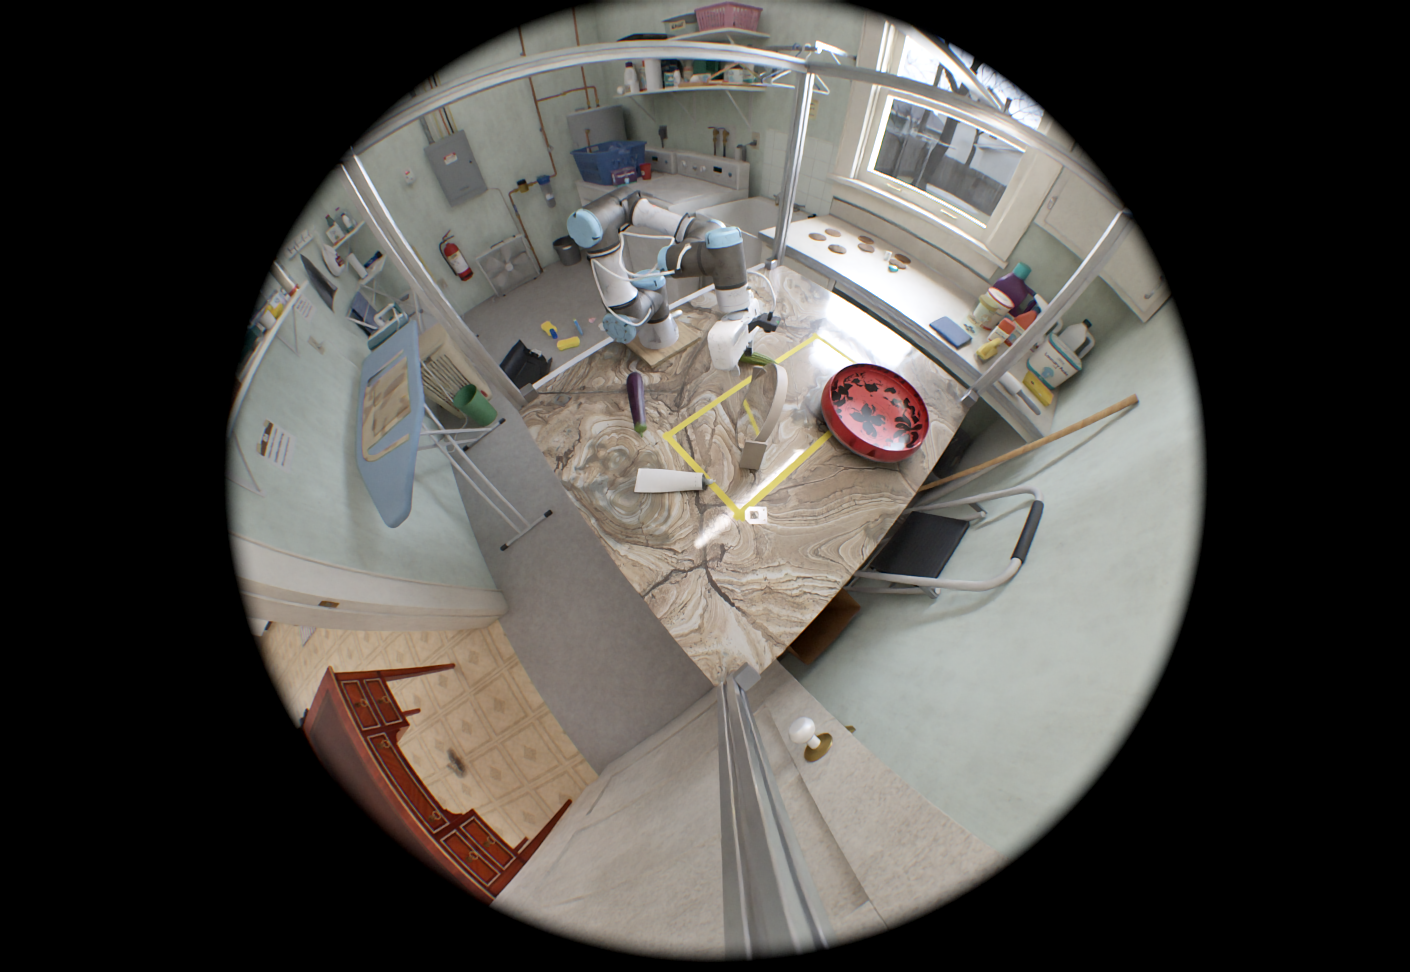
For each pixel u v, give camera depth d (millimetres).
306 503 482
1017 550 498
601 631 1296
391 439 713
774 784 189
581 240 449
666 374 804
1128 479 294
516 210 1955
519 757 993
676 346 832
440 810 431
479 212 1798
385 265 1486
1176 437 184
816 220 1271
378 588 635
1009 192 624
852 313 944
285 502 394
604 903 202
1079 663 208
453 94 152
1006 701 278
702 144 1507
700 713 982
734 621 546
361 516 724
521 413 753
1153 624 122
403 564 828
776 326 496
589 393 778
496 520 1515
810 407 760
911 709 437
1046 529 479
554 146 1733
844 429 636
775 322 498
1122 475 315
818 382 797
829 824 226
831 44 536
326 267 791
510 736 1036
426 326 1883
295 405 520
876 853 149
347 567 542
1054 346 702
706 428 729
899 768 329
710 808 405
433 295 397
